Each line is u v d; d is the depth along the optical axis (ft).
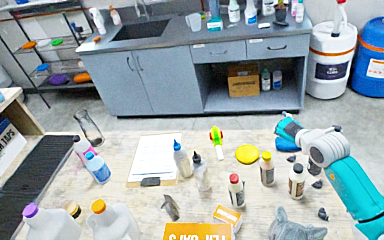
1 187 4.169
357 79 8.400
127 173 4.015
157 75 8.098
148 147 4.327
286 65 9.523
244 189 3.452
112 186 3.882
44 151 4.732
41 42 9.814
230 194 3.120
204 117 9.145
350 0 7.775
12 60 11.496
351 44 7.449
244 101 8.832
